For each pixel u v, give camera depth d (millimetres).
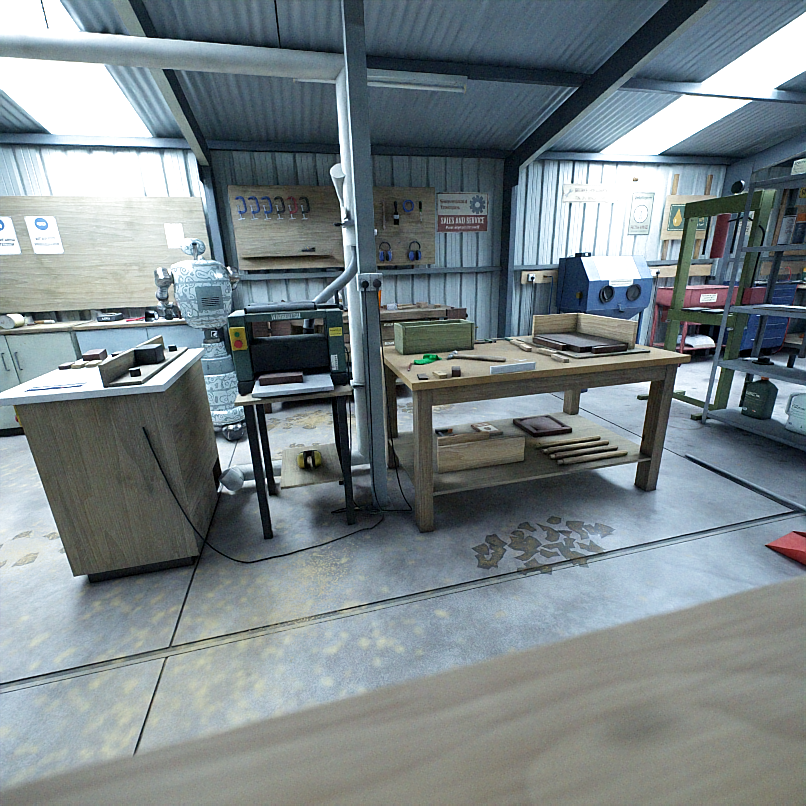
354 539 2054
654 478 2374
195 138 3163
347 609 1642
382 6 2433
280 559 1929
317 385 1806
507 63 3025
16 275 3610
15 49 1629
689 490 2389
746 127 4303
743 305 3183
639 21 2709
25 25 2360
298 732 133
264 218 3936
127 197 3641
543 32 2735
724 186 5132
